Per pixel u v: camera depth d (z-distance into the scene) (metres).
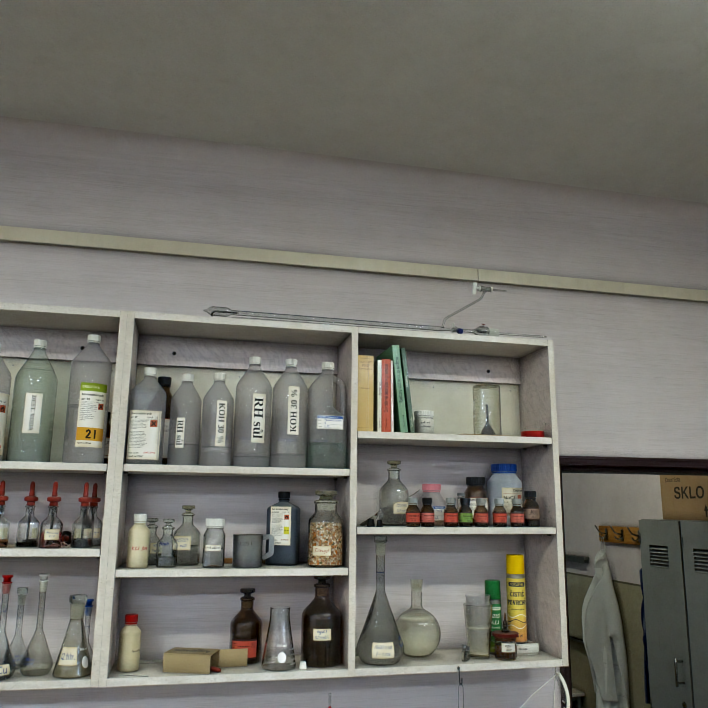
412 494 1.904
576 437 2.237
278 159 2.144
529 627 2.058
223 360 2.006
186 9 1.507
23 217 1.977
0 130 1.974
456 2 1.478
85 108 1.892
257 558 1.772
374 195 2.245
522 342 2.037
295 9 1.505
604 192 2.365
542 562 2.008
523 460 2.161
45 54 1.662
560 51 1.634
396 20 1.536
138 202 2.063
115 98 1.845
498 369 2.201
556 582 1.926
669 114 1.890
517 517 1.941
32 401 1.741
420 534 2.055
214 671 1.685
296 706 1.879
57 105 1.879
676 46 1.608
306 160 2.157
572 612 4.779
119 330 1.779
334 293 2.146
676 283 2.450
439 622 2.014
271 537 1.802
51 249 1.977
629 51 1.629
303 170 2.179
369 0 1.476
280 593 1.930
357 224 2.212
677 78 1.729
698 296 2.436
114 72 1.732
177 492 1.921
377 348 2.113
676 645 3.136
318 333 1.935
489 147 2.080
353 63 1.689
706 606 2.971
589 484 4.675
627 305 2.383
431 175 2.247
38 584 1.795
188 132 2.013
